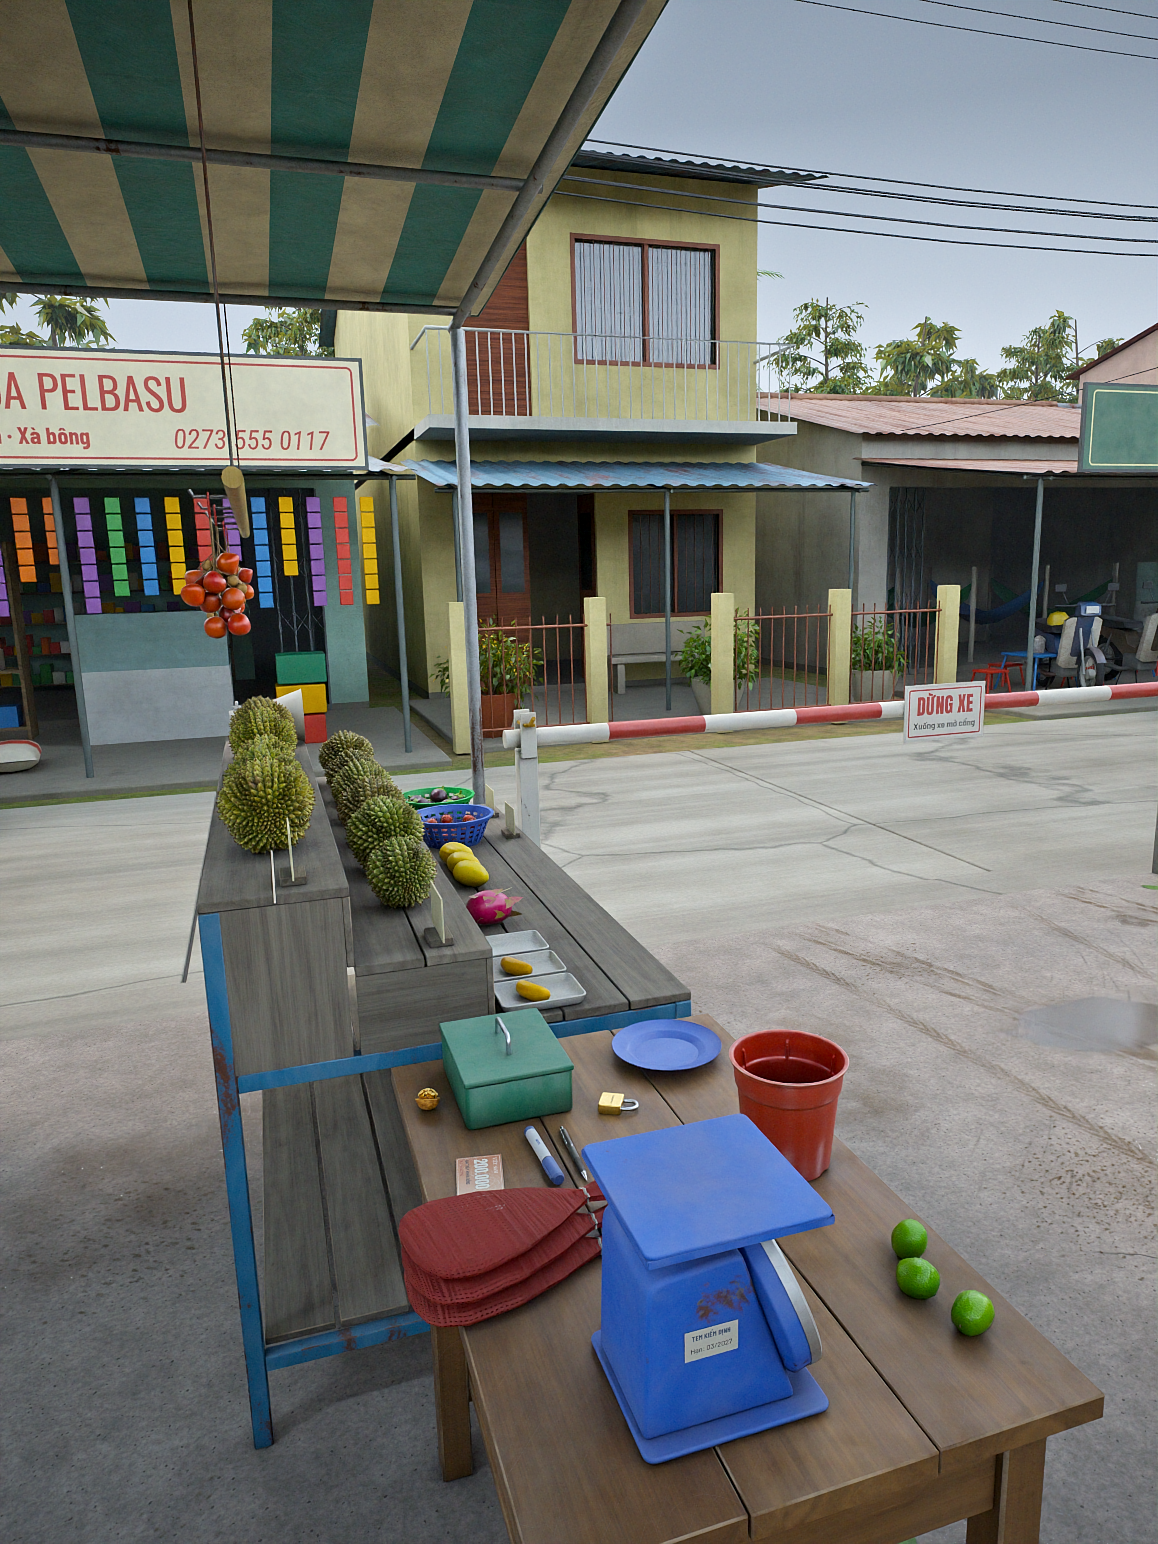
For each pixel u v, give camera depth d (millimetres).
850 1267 1212
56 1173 2796
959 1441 969
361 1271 2067
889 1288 1175
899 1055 3343
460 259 3089
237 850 2007
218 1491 1810
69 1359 2126
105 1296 2311
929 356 34878
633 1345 978
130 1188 2719
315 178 2527
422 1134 1523
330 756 3261
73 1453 1897
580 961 2176
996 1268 2329
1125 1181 2640
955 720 4298
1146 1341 2101
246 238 2867
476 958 1855
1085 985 3852
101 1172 2796
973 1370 1053
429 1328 1961
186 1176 2767
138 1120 3060
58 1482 1836
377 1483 1818
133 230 2778
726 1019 3641
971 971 4010
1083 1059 3286
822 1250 1243
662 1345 947
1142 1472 1802
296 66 2063
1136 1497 1754
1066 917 4584
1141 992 3778
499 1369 1071
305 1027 1778
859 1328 1115
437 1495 1791
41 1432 1945
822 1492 920
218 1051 1736
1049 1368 1053
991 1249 2393
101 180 2484
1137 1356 2063
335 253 2993
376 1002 1811
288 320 35125
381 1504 1777
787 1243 1257
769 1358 990
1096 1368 2035
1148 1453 1839
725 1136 1078
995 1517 1063
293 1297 1998
